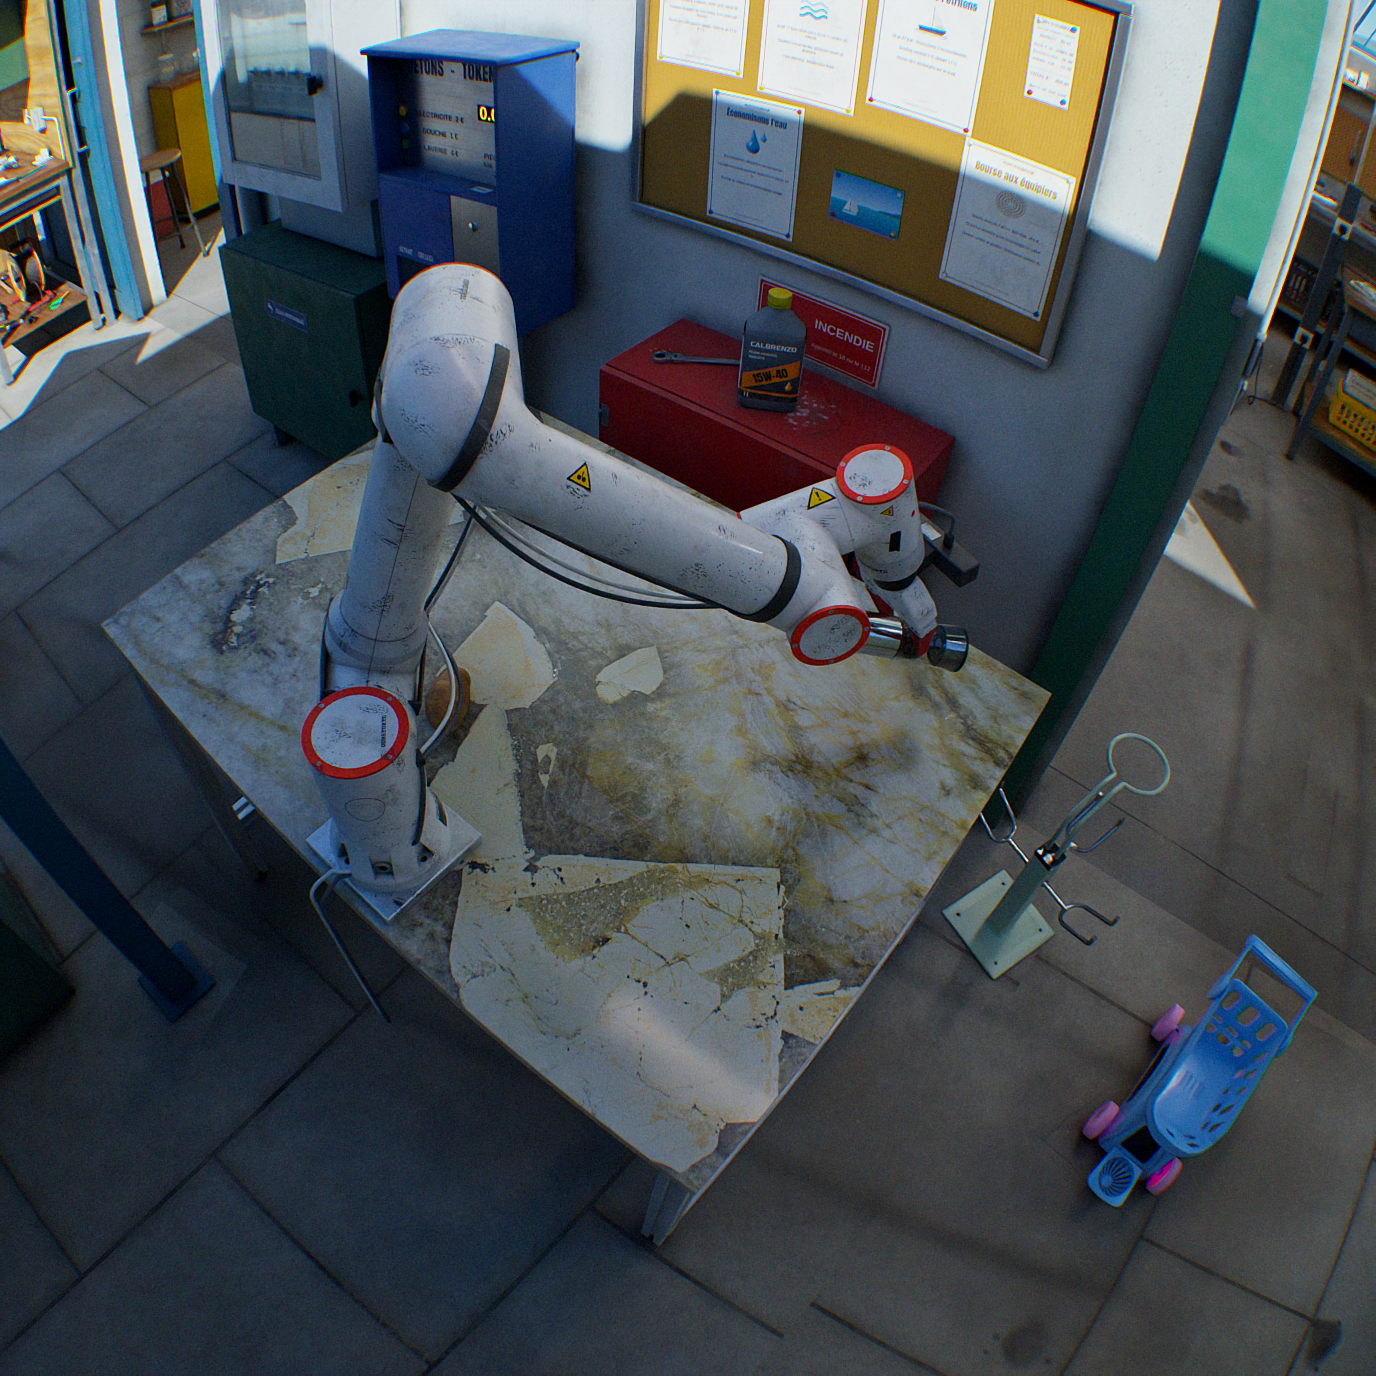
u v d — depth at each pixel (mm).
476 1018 967
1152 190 1096
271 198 2509
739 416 1623
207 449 2955
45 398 3241
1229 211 981
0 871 1853
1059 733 1866
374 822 960
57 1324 1168
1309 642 2547
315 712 945
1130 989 1797
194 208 4378
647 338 1796
